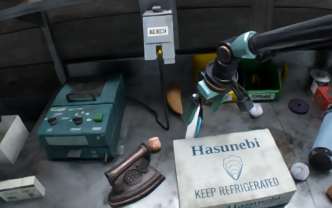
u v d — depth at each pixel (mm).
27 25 912
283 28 302
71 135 612
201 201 471
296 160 607
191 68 1001
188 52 1003
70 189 598
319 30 248
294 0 835
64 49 992
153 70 1009
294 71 965
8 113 1248
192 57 935
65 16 895
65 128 625
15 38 948
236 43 377
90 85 786
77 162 674
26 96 1164
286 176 491
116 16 902
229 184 496
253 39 353
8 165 848
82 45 982
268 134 599
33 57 1014
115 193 547
